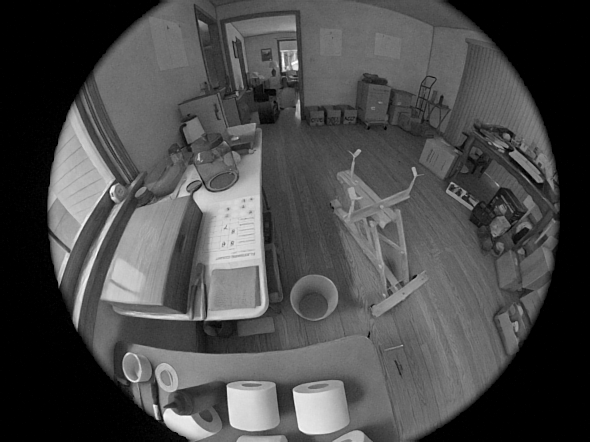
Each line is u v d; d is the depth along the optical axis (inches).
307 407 7.67
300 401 8.17
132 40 13.95
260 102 113.09
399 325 35.26
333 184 72.33
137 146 23.97
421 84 107.96
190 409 5.31
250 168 31.46
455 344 28.29
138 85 21.03
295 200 66.71
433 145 71.51
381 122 110.82
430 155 75.57
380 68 102.34
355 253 50.59
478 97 66.64
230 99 45.73
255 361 12.63
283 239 55.10
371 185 71.34
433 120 118.89
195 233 20.84
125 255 14.39
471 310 33.24
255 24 115.51
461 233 51.89
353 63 98.85
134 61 17.39
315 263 49.13
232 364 12.25
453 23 47.78
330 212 61.97
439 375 23.98
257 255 19.35
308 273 47.13
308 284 38.72
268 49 191.10
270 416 7.39
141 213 19.09
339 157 87.03
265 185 73.68
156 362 10.87
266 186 73.19
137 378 8.42
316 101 119.25
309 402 7.90
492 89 53.56
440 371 24.64
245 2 55.80
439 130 110.62
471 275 40.51
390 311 38.09
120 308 12.71
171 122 36.06
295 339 35.29
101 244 13.73
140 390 7.73
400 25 73.63
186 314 14.35
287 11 65.58
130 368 8.82
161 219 18.13
